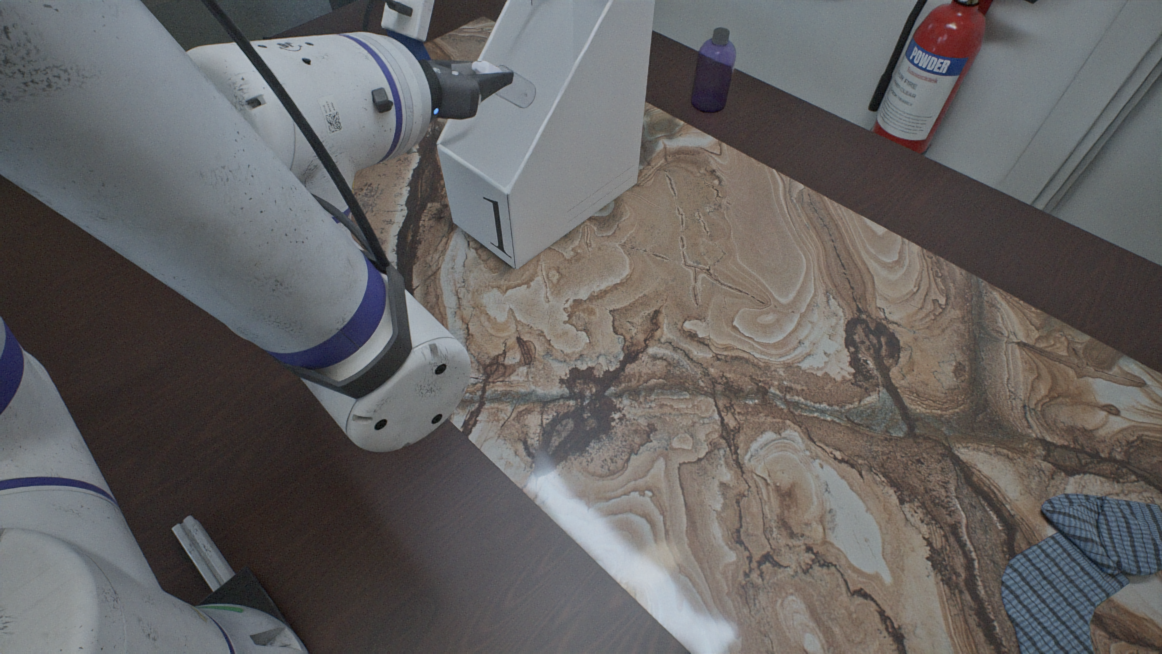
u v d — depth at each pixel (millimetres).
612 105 824
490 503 680
